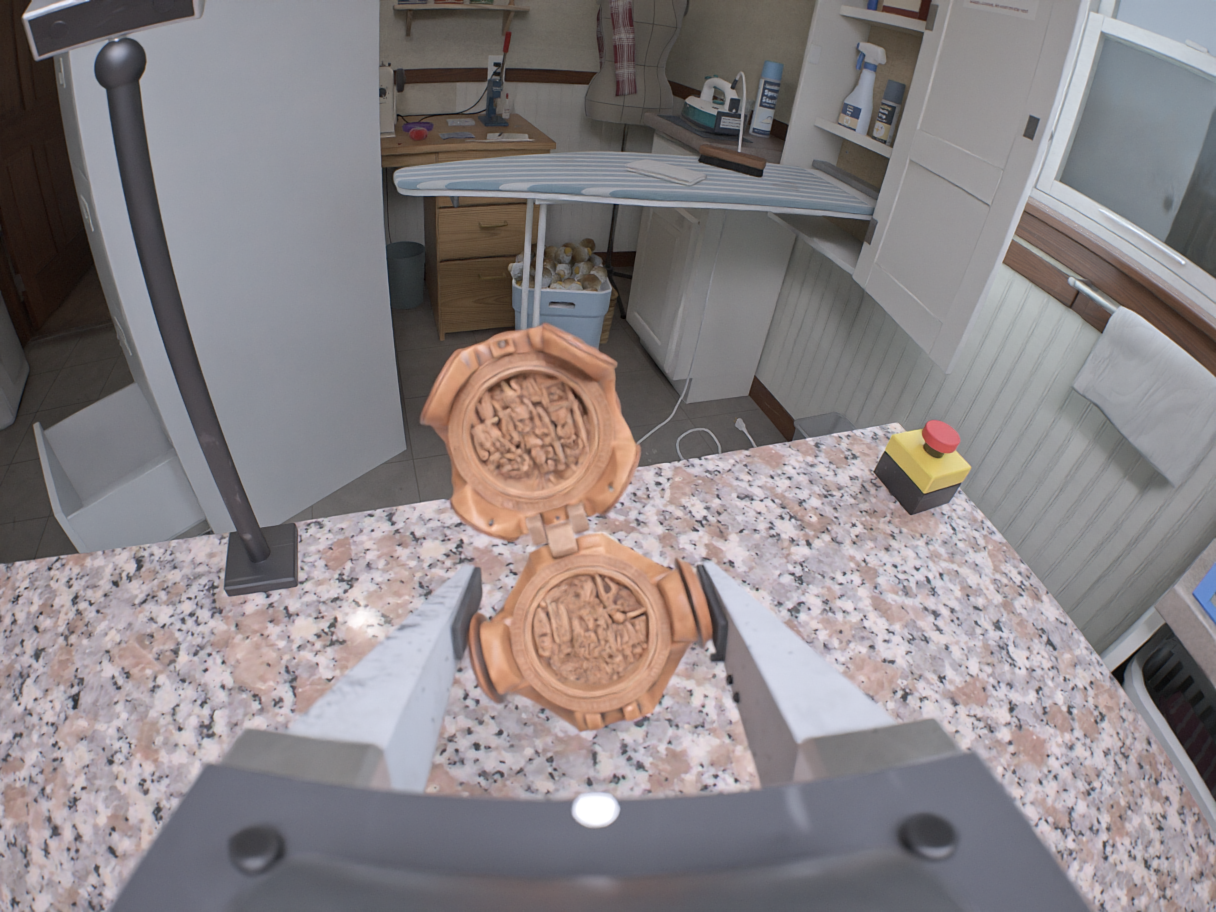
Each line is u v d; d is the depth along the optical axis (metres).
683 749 0.357
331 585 0.420
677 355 1.899
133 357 1.040
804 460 0.597
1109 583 0.916
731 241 1.667
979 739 0.365
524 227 1.992
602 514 0.146
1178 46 0.591
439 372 2.040
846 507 0.549
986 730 0.371
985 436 1.212
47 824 0.226
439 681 0.115
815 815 0.053
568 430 0.147
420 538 0.466
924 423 1.392
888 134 1.225
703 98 1.547
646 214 1.894
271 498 1.385
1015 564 0.510
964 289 0.918
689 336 1.859
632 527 0.502
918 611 0.458
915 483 0.537
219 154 0.872
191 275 0.951
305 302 1.205
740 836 0.051
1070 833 0.296
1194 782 0.368
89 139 0.657
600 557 0.149
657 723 0.370
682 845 0.051
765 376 2.041
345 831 0.050
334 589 0.417
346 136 1.066
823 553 0.501
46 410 1.637
